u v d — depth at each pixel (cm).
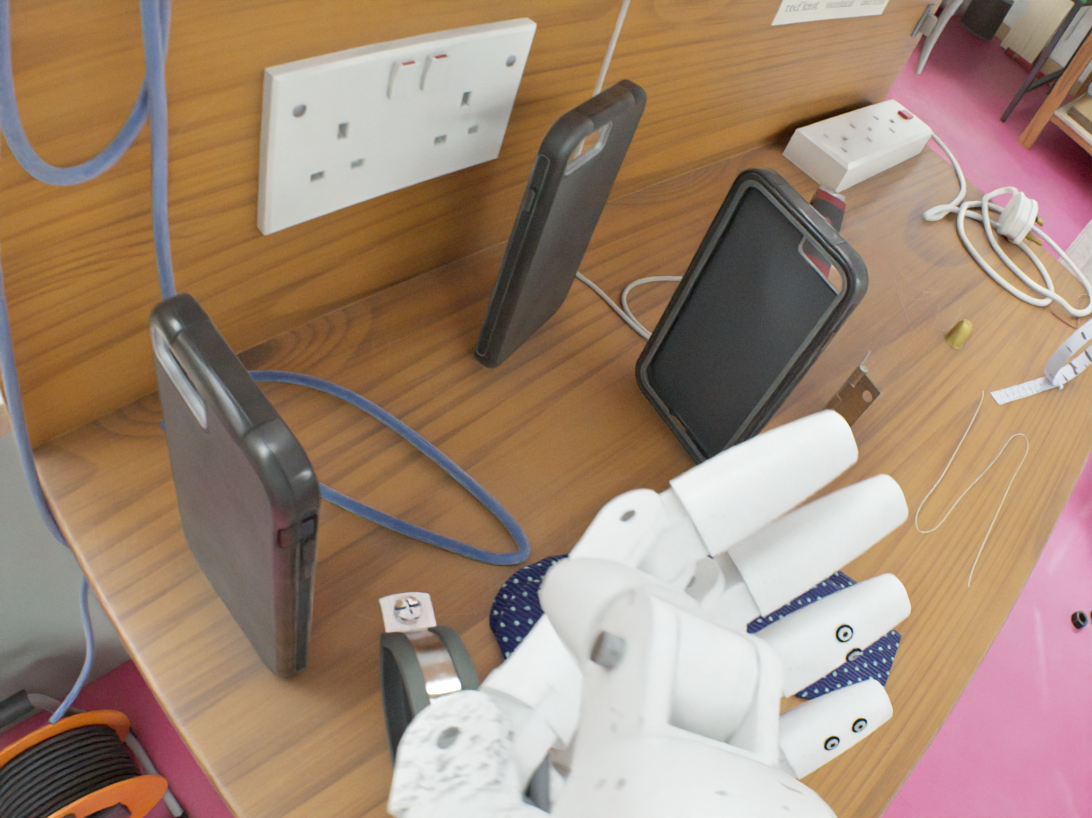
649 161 59.1
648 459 45.7
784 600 13.7
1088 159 371.5
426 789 9.7
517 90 42.5
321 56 31.7
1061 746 141.9
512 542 40.2
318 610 35.5
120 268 32.5
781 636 14.3
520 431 44.6
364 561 37.6
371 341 45.7
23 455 31.6
